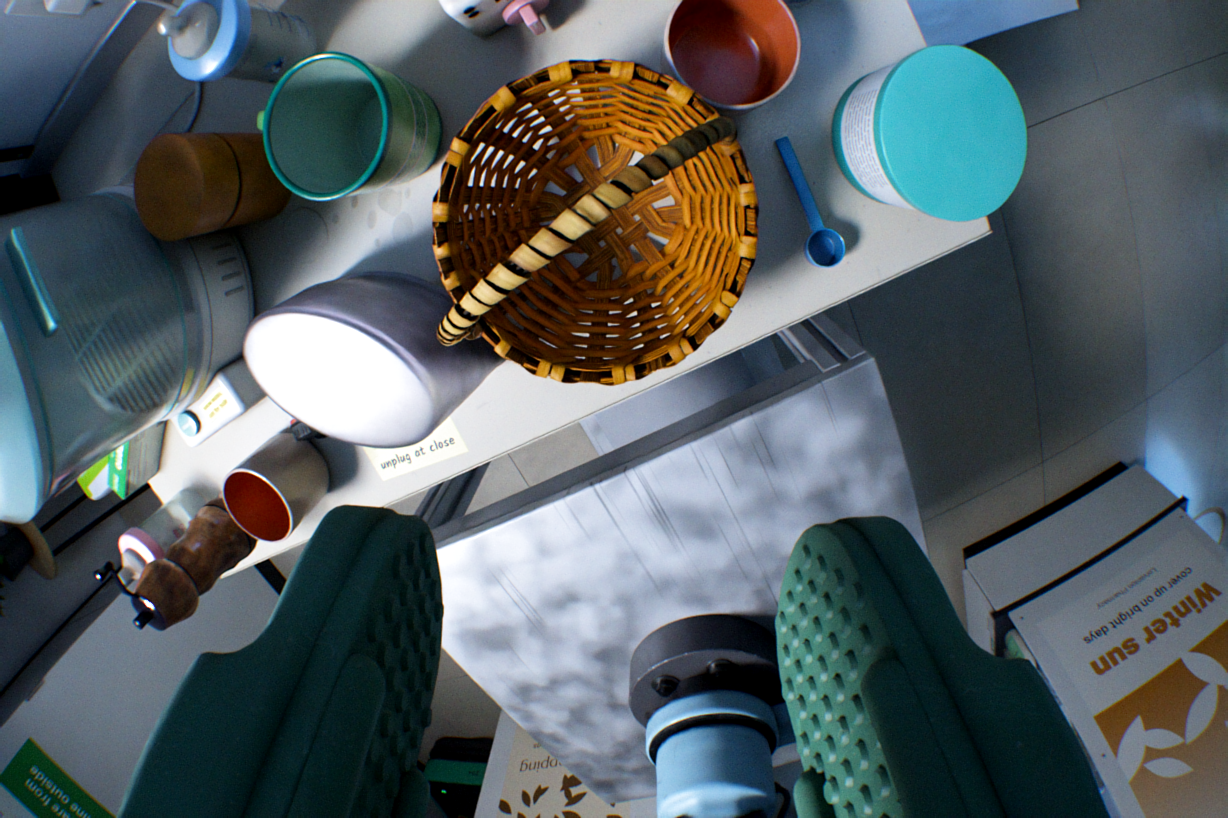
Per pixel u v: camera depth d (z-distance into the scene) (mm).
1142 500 1151
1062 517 1331
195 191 290
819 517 434
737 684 447
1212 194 940
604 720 568
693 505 439
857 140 299
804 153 355
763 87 335
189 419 421
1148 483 1174
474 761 1979
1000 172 256
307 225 408
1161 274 1085
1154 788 558
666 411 1150
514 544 472
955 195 266
